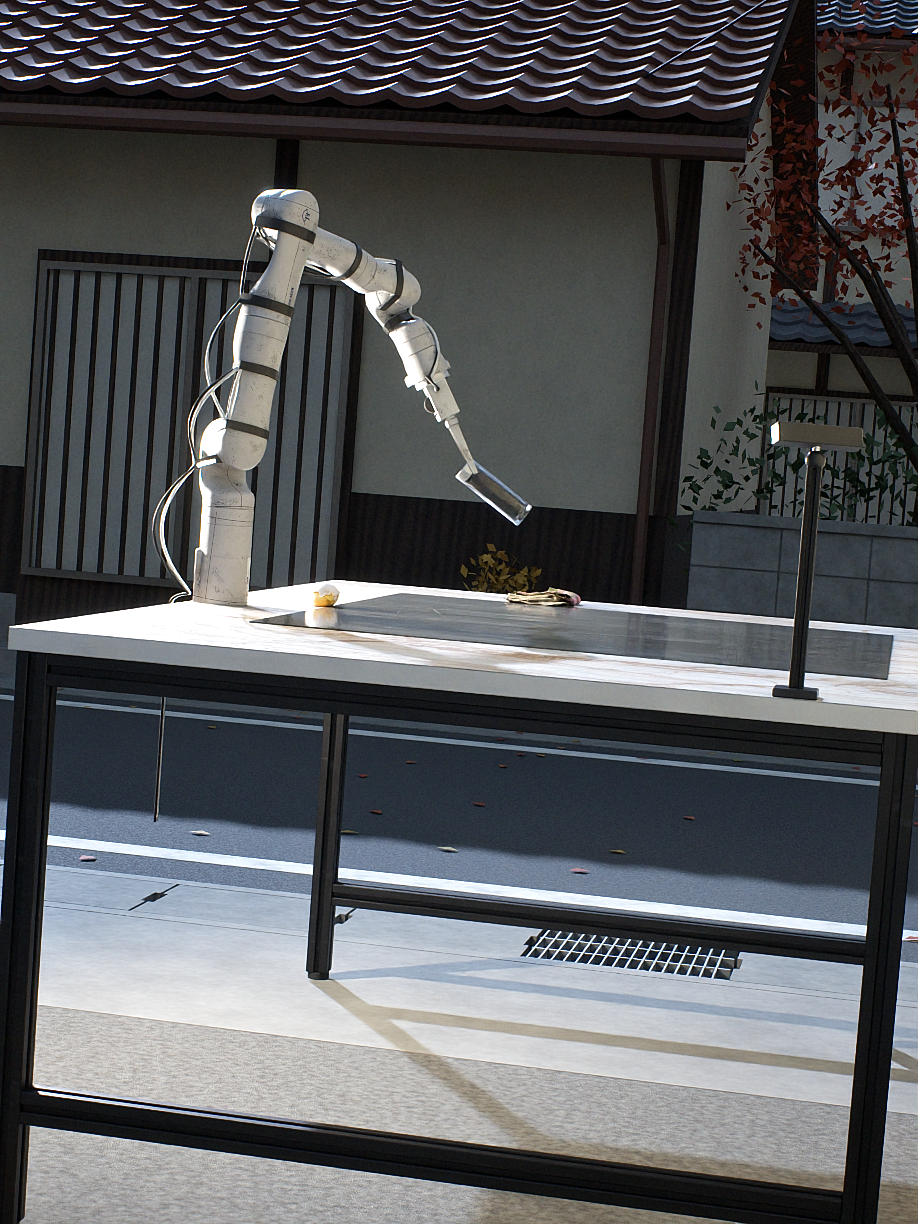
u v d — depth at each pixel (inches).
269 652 126.39
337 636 139.90
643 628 166.91
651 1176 124.09
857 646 164.72
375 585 198.41
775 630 176.03
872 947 121.08
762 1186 124.04
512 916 199.04
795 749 121.36
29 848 130.18
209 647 127.06
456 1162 126.15
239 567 160.09
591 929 197.29
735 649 152.68
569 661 134.26
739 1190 123.12
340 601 173.34
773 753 121.60
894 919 120.78
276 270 159.13
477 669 124.53
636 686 122.47
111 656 128.22
